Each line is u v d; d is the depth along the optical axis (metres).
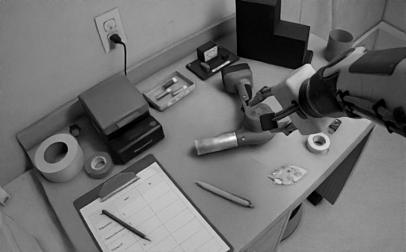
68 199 0.718
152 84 0.922
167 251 0.614
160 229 0.648
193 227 0.645
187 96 0.910
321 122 0.459
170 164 0.761
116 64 0.903
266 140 0.730
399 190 1.557
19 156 0.846
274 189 0.688
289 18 1.330
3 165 0.822
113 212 0.683
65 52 0.771
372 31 2.042
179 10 0.933
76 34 0.763
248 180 0.711
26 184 0.816
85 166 0.756
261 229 0.630
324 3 1.447
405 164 1.660
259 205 0.667
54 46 0.740
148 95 0.923
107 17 0.788
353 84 0.285
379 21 2.128
